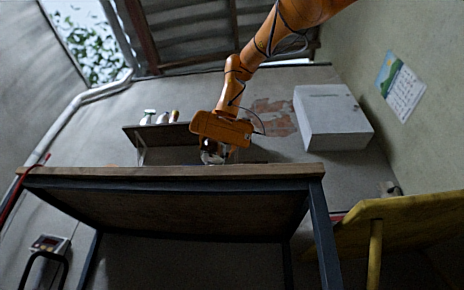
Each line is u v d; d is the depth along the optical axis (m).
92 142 1.411
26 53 1.248
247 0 1.680
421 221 0.341
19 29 1.154
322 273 0.308
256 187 0.425
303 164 0.425
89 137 1.457
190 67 2.156
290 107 1.365
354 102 1.105
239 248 0.822
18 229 0.980
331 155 1.064
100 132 1.476
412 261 0.655
